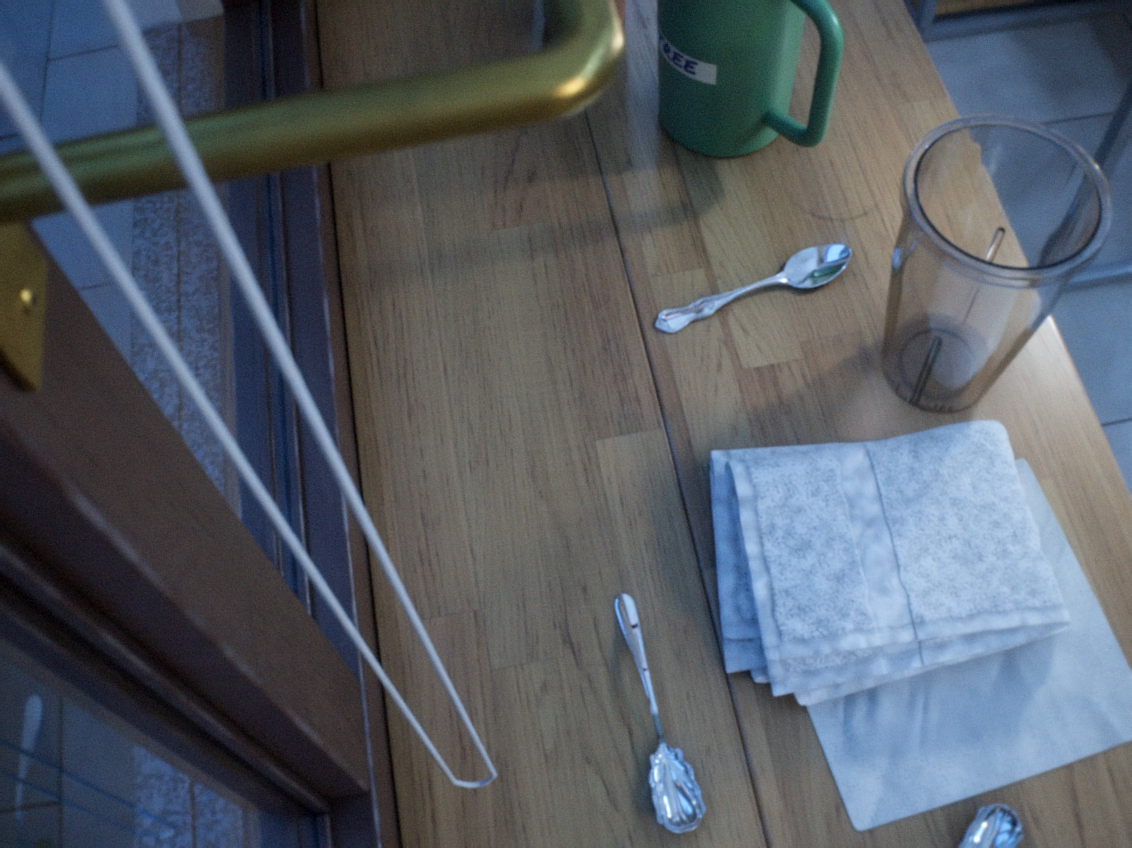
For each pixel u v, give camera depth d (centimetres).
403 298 78.6
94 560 29.9
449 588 68.3
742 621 64.6
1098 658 63.6
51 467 25.8
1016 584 62.7
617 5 86.9
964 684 63.4
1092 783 60.3
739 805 61.2
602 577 68.1
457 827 61.6
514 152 84.3
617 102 86.0
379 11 92.5
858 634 62.1
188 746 40.1
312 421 24.9
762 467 66.5
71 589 30.9
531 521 70.1
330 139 21.7
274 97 80.3
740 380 73.9
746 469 66.4
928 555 63.9
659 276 78.2
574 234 80.3
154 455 33.4
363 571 67.1
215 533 38.3
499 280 78.8
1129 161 185.1
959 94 194.1
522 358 75.7
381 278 79.5
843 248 77.1
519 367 75.4
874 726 62.7
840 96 85.1
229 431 54.5
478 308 77.8
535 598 67.7
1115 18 201.3
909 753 61.8
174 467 35.1
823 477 66.2
